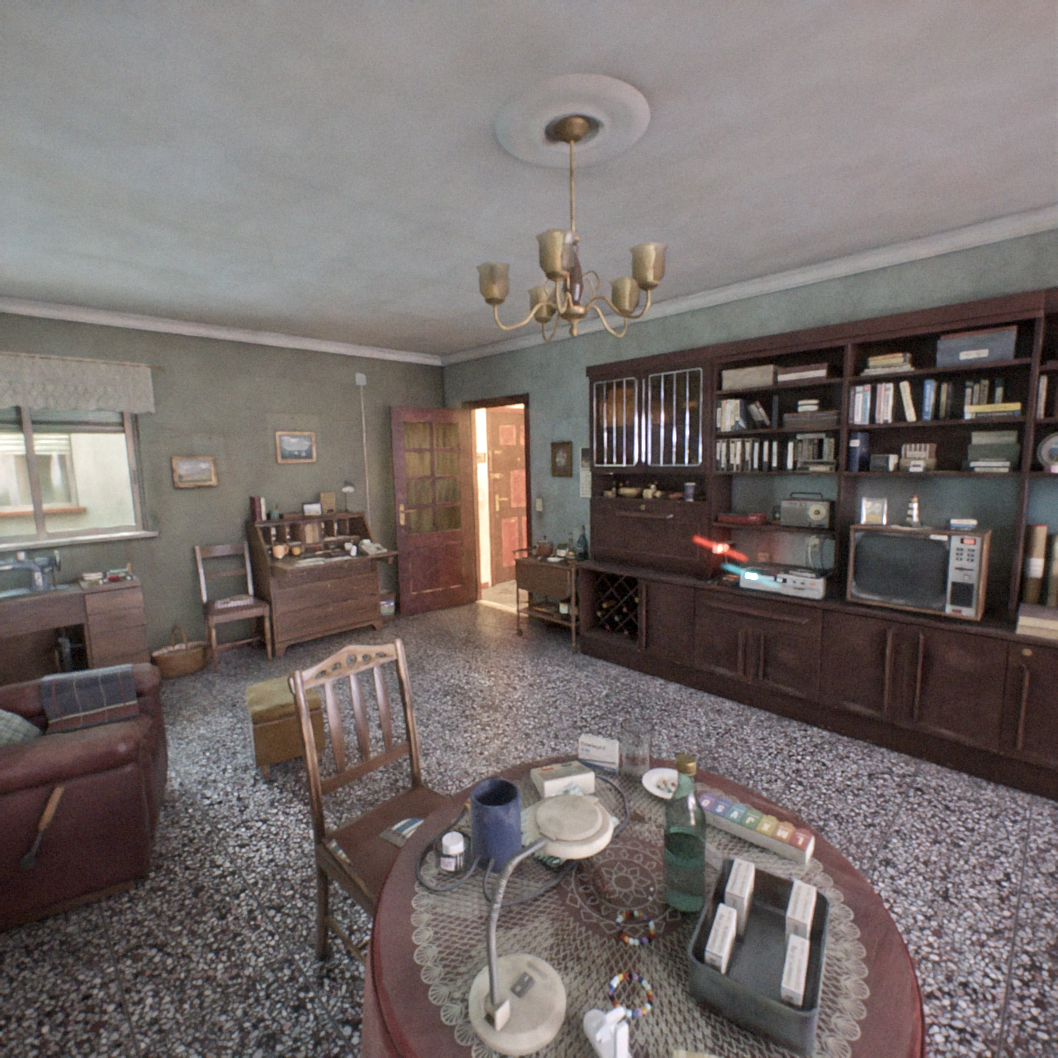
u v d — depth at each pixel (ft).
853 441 9.581
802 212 7.981
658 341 12.932
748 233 8.706
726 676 10.995
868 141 6.176
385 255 9.305
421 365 18.359
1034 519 8.578
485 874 3.307
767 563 11.152
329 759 9.243
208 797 8.265
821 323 10.429
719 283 11.250
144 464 13.118
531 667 13.080
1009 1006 4.924
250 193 7.060
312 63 4.777
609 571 12.781
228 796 8.279
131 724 6.484
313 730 8.912
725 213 7.958
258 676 12.895
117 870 6.292
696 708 10.797
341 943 5.716
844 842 7.025
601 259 9.721
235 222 7.902
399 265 9.800
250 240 8.553
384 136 5.879
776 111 5.594
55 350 11.832
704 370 11.177
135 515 13.434
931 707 8.570
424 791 5.811
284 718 8.666
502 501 21.449
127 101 5.222
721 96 5.340
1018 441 8.573
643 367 12.160
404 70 4.887
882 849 6.888
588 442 14.749
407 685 6.024
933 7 4.316
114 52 4.599
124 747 6.178
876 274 9.721
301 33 4.439
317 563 13.651
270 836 7.374
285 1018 4.958
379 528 17.713
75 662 12.314
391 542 18.066
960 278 8.912
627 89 5.179
